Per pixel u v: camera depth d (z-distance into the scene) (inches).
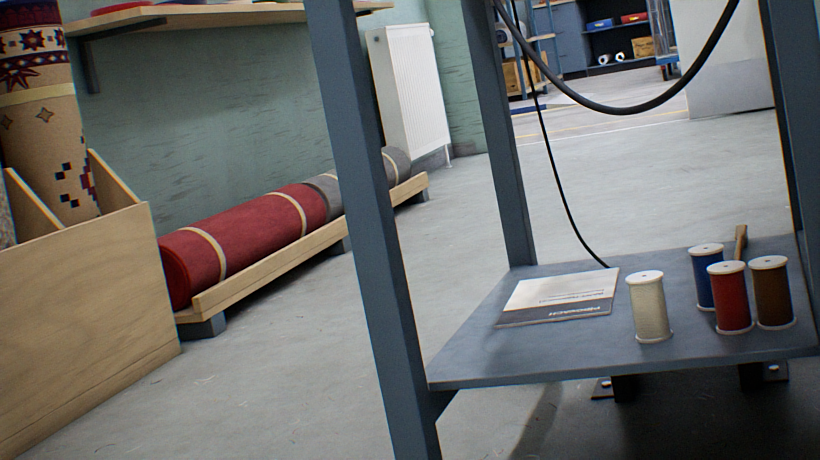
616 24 449.61
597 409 56.54
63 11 93.76
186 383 76.77
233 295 94.26
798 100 34.86
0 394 65.25
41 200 77.69
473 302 85.92
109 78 99.24
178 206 107.62
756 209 101.61
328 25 39.11
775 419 50.46
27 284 69.54
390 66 164.16
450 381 41.44
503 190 62.03
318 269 113.43
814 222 35.25
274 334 87.32
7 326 66.97
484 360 43.24
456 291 91.01
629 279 41.81
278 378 73.89
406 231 127.97
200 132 114.27
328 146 147.63
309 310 94.07
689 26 187.94
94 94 96.52
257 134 127.31
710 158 141.01
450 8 201.89
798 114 34.92
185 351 86.82
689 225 100.20
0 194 70.93
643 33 446.99
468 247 110.23
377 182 39.87
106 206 85.76
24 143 77.37
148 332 82.30
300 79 141.97
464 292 90.07
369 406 64.15
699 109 189.41
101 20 87.93
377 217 39.61
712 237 93.14
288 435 61.39
